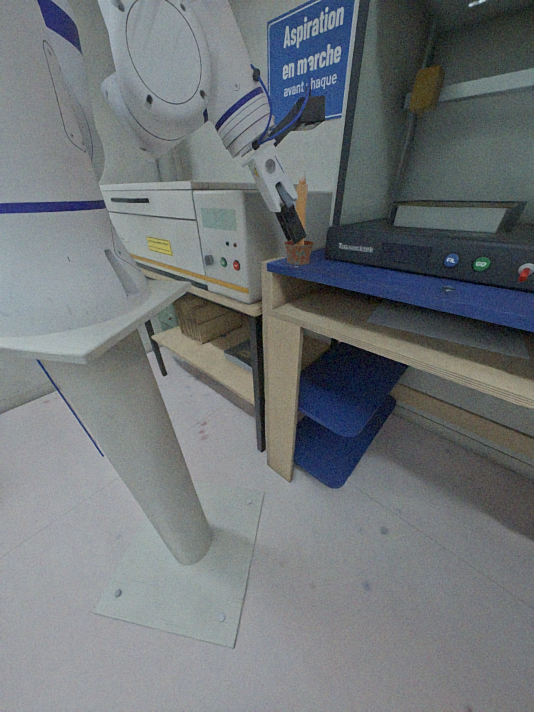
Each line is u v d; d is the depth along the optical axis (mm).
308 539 857
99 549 834
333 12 799
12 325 255
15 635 673
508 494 983
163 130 318
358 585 757
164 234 833
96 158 378
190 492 633
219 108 400
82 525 895
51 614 706
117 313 302
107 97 355
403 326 558
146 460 471
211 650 650
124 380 375
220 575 767
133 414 409
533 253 380
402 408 1278
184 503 614
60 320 265
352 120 450
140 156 1377
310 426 1103
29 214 231
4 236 229
